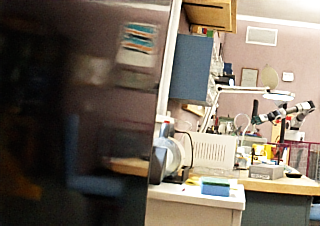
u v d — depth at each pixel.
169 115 1.803
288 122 4.456
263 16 5.965
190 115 2.680
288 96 2.570
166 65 1.618
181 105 2.205
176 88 1.728
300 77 5.912
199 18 2.099
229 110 5.736
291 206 1.639
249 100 5.787
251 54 5.938
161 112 1.575
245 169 1.925
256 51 5.952
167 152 0.994
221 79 4.012
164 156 0.964
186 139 1.878
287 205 1.639
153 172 0.932
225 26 2.203
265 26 6.045
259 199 1.638
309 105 4.131
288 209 1.636
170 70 1.654
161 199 0.908
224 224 0.909
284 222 1.622
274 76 2.569
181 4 1.857
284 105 4.245
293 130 4.425
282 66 5.930
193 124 2.924
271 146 3.278
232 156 1.862
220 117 4.745
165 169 0.983
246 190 1.643
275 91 2.566
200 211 0.912
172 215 0.905
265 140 3.547
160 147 0.999
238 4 5.533
